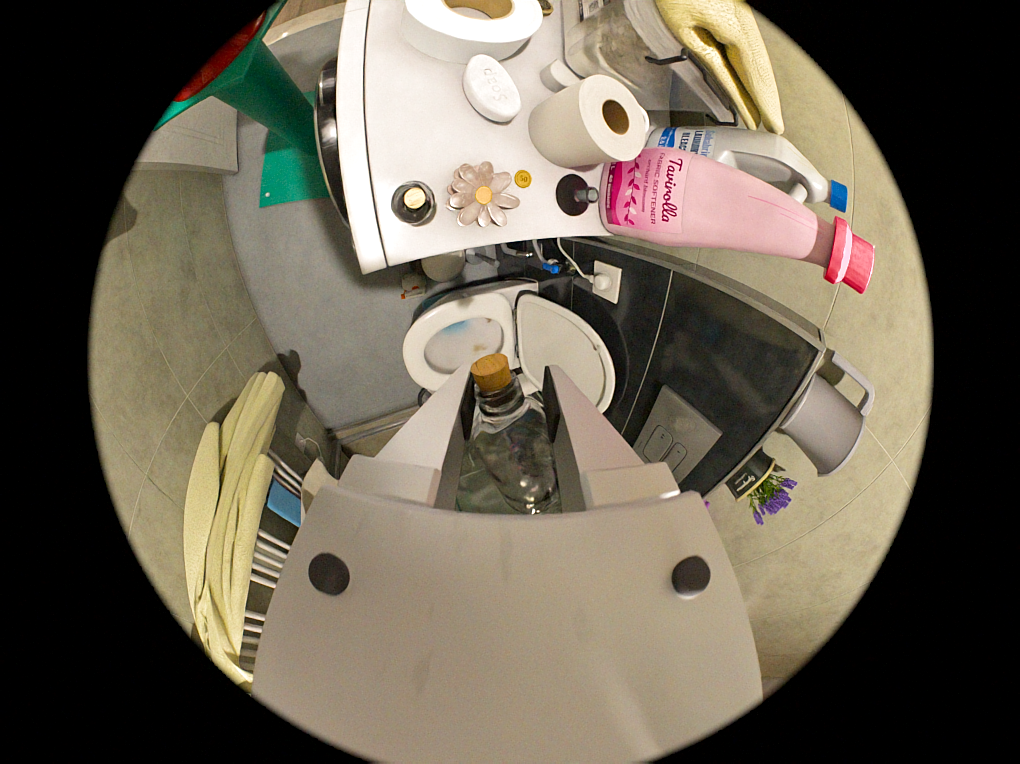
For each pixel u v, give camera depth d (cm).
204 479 19.3
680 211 19.3
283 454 68.4
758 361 23.7
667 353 42.1
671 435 43.7
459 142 19.0
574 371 70.1
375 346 109.6
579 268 60.3
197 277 28.8
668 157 17.6
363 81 10.2
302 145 38.0
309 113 26.7
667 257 40.2
